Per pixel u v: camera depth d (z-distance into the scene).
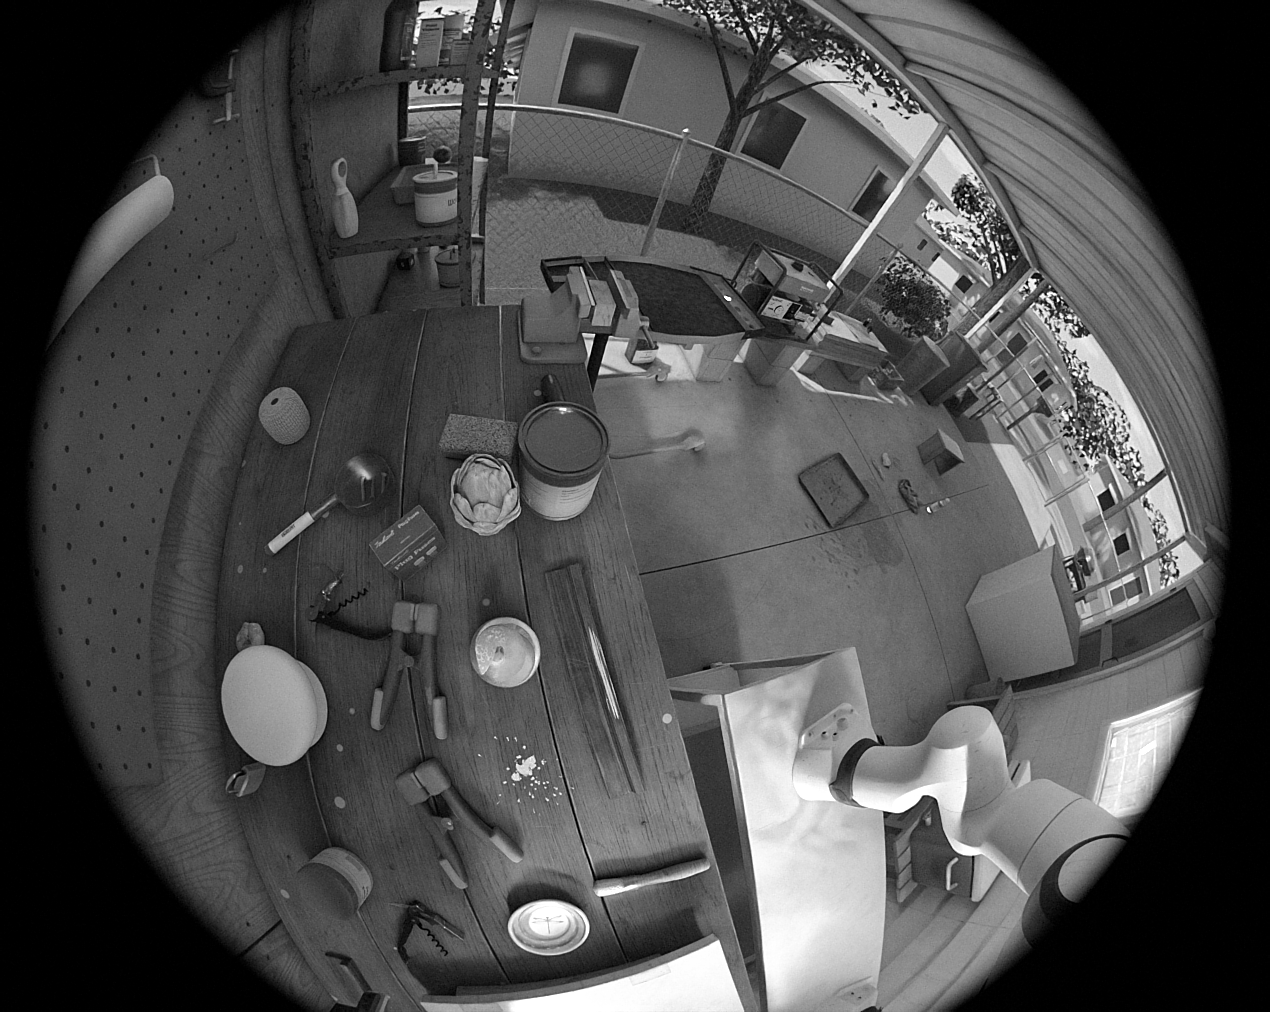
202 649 0.223
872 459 2.279
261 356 0.399
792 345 1.911
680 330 1.043
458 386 0.539
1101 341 1.312
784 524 1.744
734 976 0.203
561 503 0.436
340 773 0.254
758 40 1.783
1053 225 0.840
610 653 0.419
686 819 0.337
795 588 1.584
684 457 1.756
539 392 0.576
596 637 0.402
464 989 0.130
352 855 0.201
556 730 0.358
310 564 0.350
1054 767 0.611
